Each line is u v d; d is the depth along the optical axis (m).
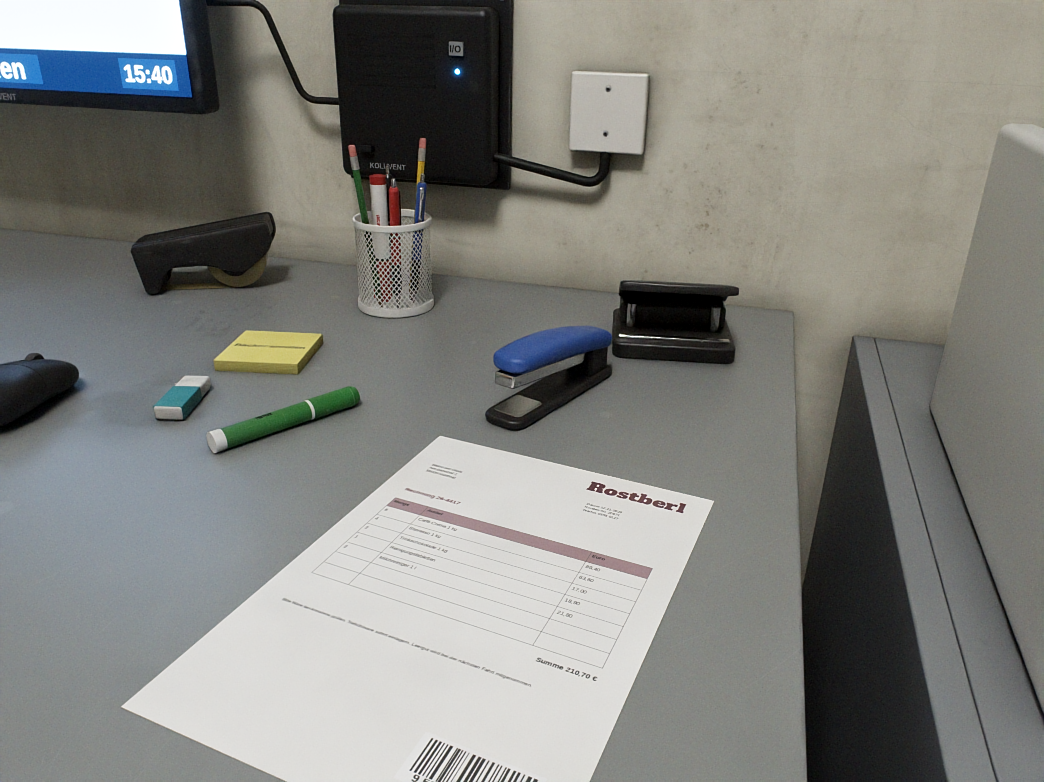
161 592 0.453
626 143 0.871
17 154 1.123
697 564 0.485
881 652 0.545
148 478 0.562
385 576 0.468
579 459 0.597
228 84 0.994
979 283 0.619
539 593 0.457
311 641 0.419
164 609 0.440
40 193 1.139
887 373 0.804
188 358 0.754
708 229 0.902
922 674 0.440
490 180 0.905
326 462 0.586
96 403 0.666
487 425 0.643
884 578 0.567
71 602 0.444
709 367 0.758
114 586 0.457
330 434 0.625
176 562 0.477
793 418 0.664
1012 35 0.755
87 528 0.507
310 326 0.836
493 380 0.722
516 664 0.407
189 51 0.843
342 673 0.399
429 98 0.878
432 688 0.392
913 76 0.790
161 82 0.863
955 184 0.816
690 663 0.411
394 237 0.833
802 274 0.892
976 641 0.458
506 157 0.898
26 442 0.604
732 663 0.411
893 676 0.503
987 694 0.422
